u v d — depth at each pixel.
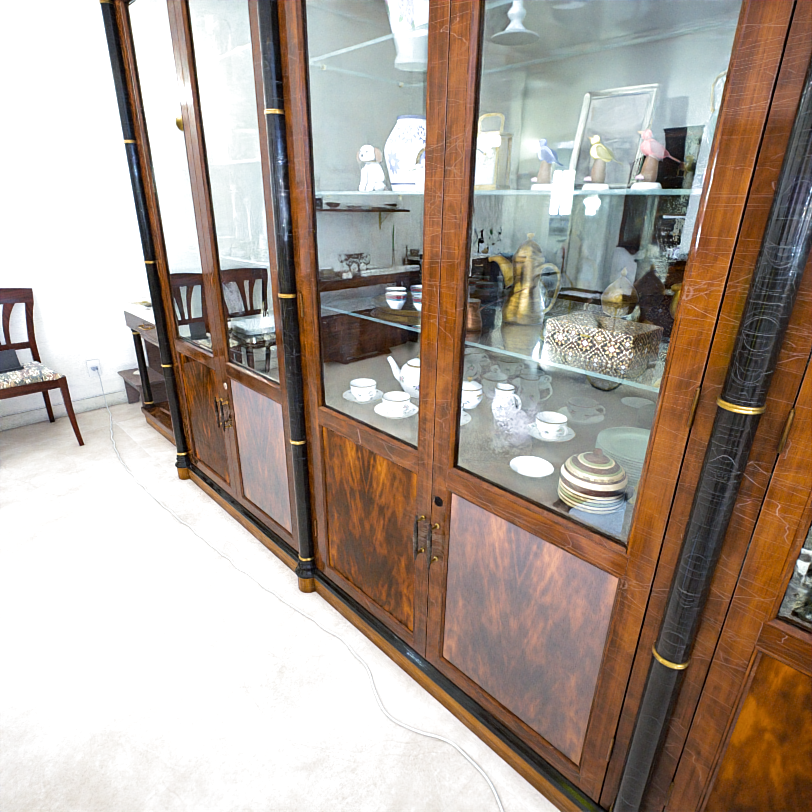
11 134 2.954
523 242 1.339
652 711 0.975
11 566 2.096
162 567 2.102
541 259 1.325
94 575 2.052
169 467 2.886
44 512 2.458
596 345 1.041
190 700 1.546
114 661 1.673
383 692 1.580
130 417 3.536
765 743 0.882
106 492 2.632
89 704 1.530
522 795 1.311
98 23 3.091
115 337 3.638
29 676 1.616
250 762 1.378
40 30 2.919
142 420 3.491
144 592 1.968
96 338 3.555
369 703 1.545
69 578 2.034
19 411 3.356
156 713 1.506
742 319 0.717
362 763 1.380
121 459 2.966
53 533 2.305
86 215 3.317
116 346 3.659
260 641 1.757
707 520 0.811
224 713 1.509
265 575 2.066
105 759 1.381
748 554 0.816
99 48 3.127
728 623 0.867
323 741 1.435
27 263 3.171
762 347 0.701
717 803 0.978
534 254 1.317
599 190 1.012
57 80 3.031
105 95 3.212
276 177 1.437
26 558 2.143
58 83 3.038
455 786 1.329
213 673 1.636
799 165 0.624
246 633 1.788
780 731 0.858
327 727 1.473
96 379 3.627
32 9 2.871
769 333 0.693
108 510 2.481
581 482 1.103
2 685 1.585
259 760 1.384
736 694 0.888
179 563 2.127
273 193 1.458
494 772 1.363
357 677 1.629
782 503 0.763
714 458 0.781
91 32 3.079
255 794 1.304
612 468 1.109
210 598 1.943
